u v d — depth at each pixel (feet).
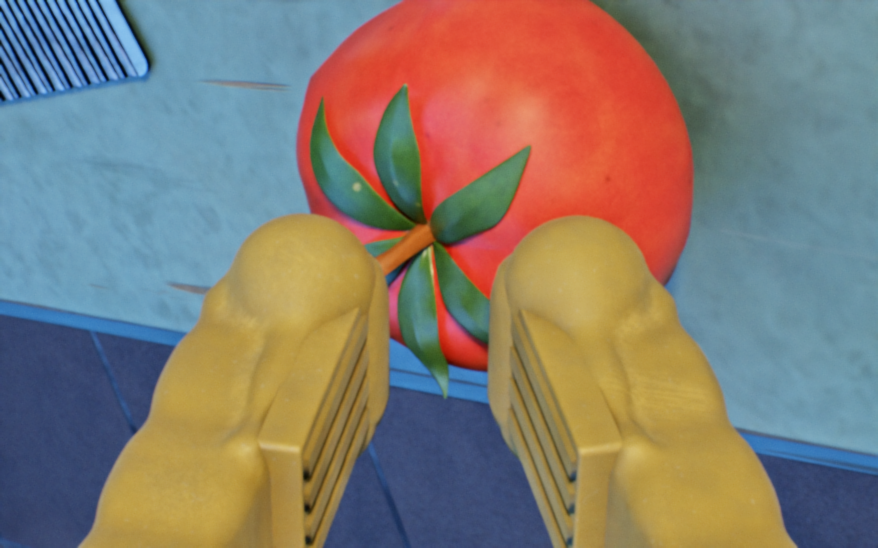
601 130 0.995
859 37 0.995
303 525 0.886
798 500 4.992
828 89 1.022
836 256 1.075
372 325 0.950
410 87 1.003
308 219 0.939
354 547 6.215
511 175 0.983
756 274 1.114
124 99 1.361
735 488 0.855
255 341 0.923
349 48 1.058
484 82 0.993
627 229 1.011
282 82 1.260
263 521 0.878
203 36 1.281
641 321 0.938
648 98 1.017
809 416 1.146
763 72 1.040
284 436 0.869
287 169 1.300
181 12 1.281
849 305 1.087
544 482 0.920
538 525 5.636
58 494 7.107
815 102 1.031
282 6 1.224
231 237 1.371
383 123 1.004
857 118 1.021
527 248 0.939
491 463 5.614
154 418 0.889
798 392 1.142
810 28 1.010
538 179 0.989
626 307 0.933
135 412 6.541
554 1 1.024
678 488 0.854
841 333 1.101
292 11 1.221
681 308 1.161
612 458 0.870
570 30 1.010
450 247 1.030
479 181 0.989
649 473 0.862
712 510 0.847
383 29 1.041
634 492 0.859
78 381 6.643
